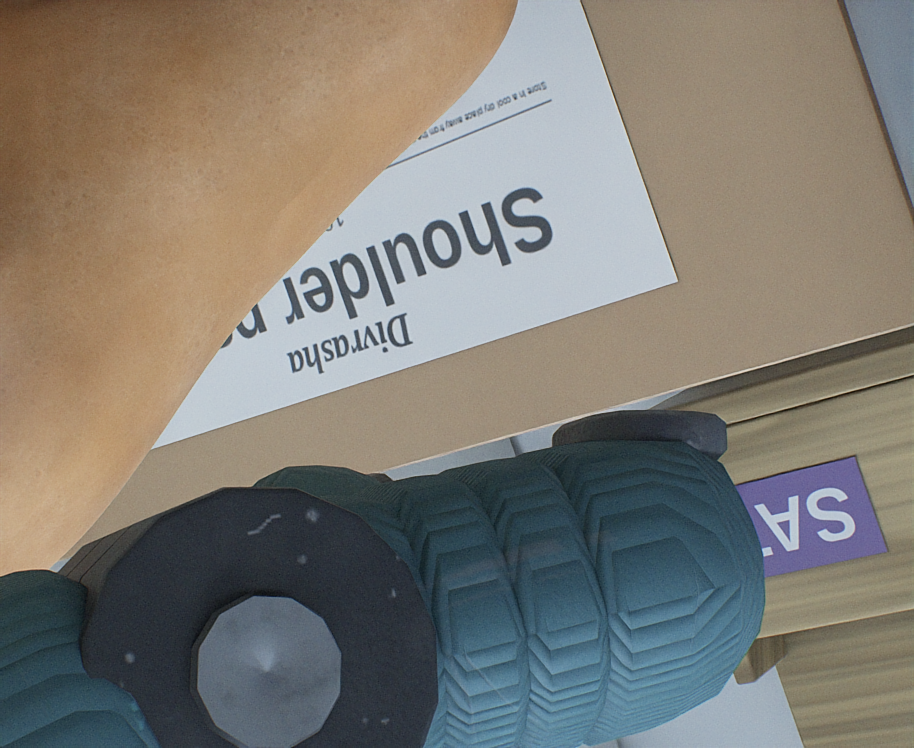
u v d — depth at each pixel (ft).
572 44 0.895
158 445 1.120
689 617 0.327
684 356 0.903
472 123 0.938
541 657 0.317
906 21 0.586
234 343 1.066
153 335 0.693
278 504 0.301
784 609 1.648
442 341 0.982
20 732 0.281
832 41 0.822
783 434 1.610
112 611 0.289
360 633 0.303
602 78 0.890
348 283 1.008
